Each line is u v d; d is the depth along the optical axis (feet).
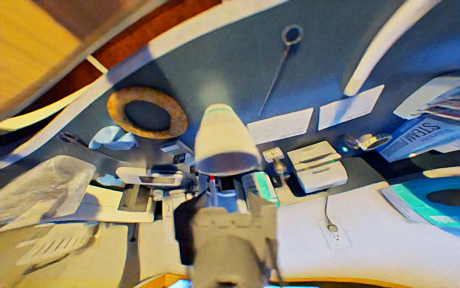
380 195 1.200
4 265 2.255
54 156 0.798
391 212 1.066
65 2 0.258
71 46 0.315
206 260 0.252
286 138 0.967
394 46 0.411
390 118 0.877
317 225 1.284
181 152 0.878
